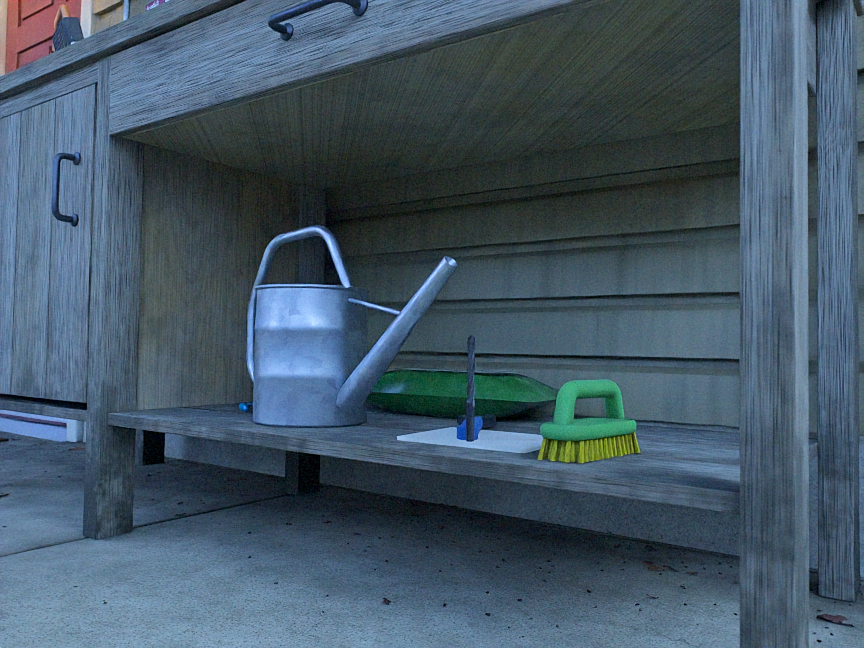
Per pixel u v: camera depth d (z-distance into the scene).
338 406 1.054
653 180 1.276
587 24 0.764
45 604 0.900
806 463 0.630
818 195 0.995
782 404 0.594
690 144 1.222
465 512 1.433
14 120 1.419
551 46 0.821
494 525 1.330
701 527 1.199
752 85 0.618
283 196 1.559
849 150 0.975
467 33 0.795
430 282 0.953
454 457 0.799
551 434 0.774
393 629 0.839
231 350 1.443
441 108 1.041
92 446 1.210
